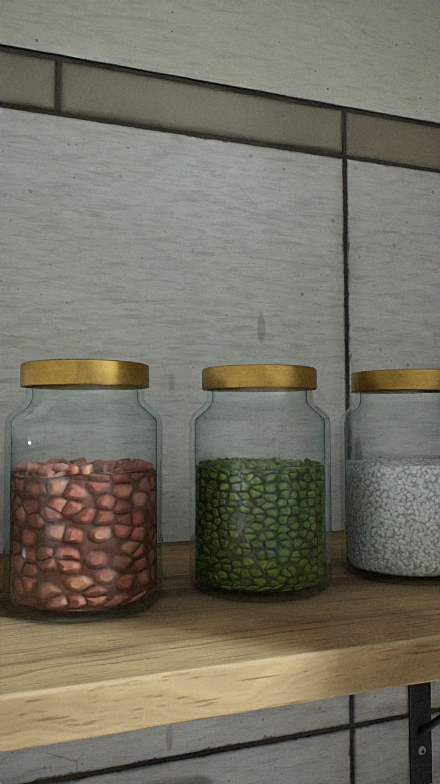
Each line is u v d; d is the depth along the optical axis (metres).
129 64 0.520
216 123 0.543
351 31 0.591
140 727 0.241
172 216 0.526
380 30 0.602
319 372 0.565
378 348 0.585
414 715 0.576
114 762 0.491
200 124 0.538
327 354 0.568
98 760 0.487
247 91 0.556
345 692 0.270
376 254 0.589
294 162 0.566
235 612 0.322
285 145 0.565
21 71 0.491
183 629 0.296
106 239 0.507
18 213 0.486
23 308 0.484
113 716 0.238
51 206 0.494
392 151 0.601
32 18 0.496
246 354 0.543
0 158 0.483
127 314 0.510
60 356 0.491
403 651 0.280
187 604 0.336
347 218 0.582
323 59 0.580
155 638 0.284
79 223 0.501
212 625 0.302
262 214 0.553
